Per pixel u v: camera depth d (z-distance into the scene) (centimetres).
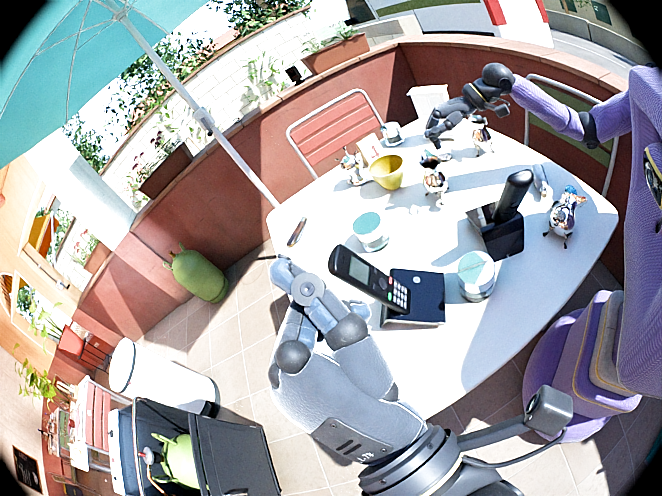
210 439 78.8
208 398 139.9
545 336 71.5
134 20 72.6
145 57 323.3
